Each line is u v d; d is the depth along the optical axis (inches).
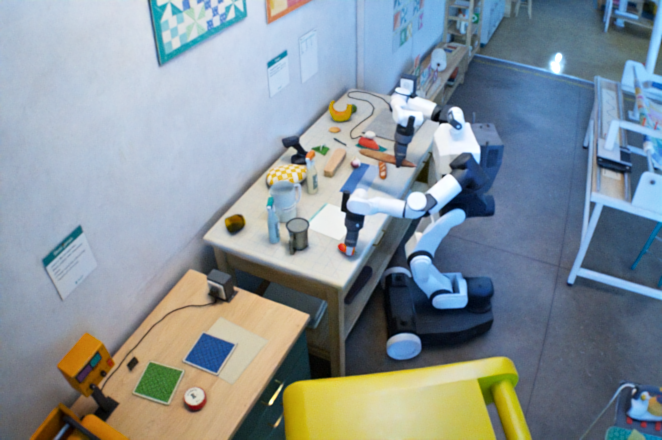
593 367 110.76
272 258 91.91
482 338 119.87
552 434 98.22
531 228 150.41
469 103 212.76
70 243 66.37
